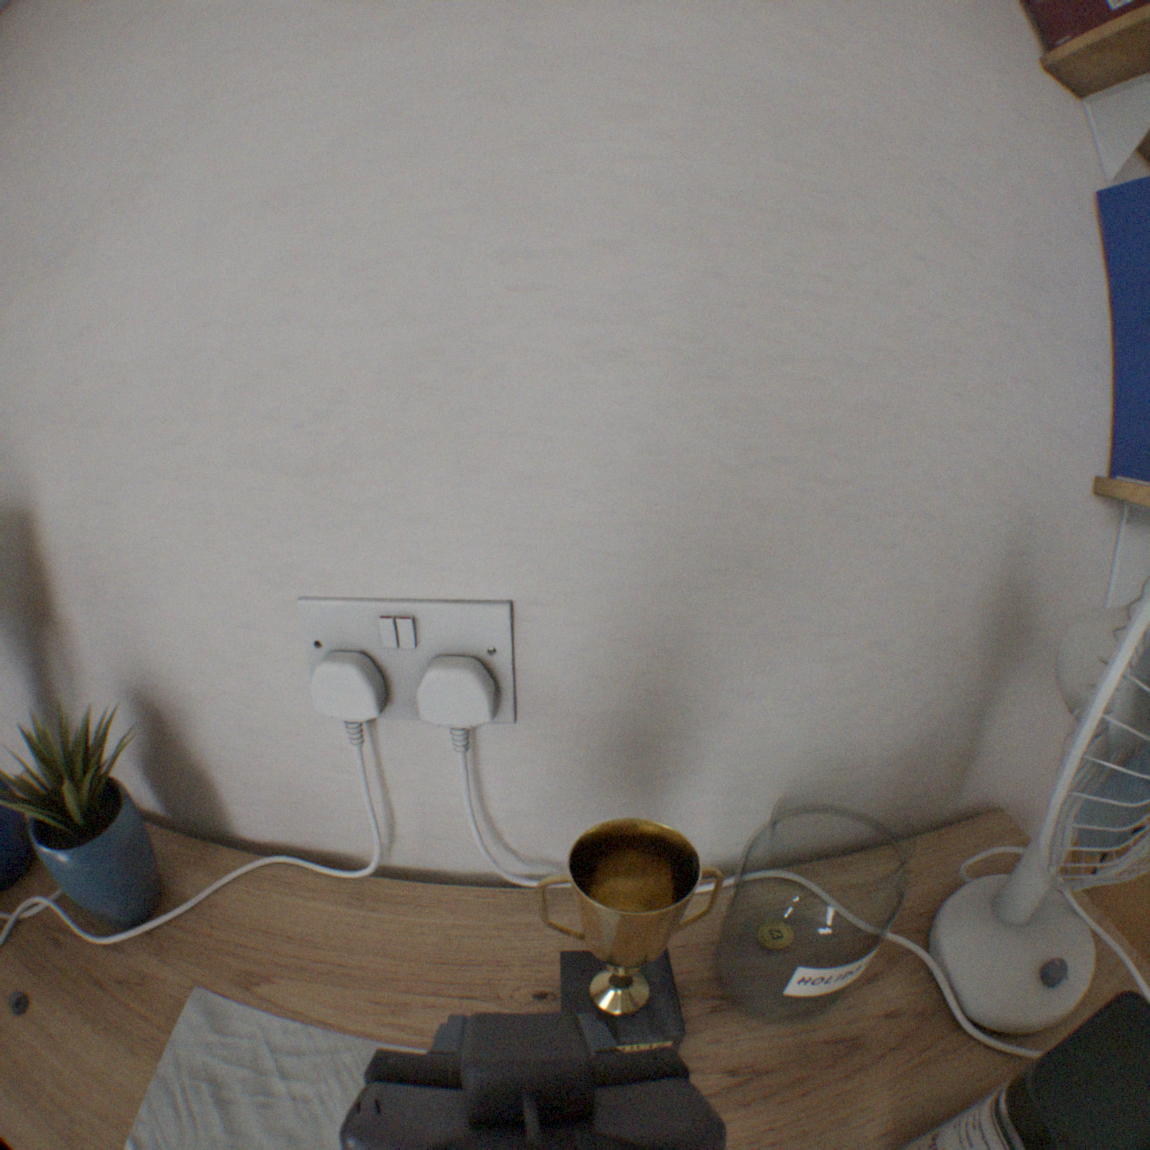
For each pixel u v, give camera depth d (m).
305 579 0.301
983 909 0.256
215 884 0.286
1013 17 0.176
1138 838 0.318
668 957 0.257
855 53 0.218
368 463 0.285
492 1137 0.058
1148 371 0.248
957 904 0.272
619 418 0.290
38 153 0.151
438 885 0.350
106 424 0.255
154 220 0.217
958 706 0.371
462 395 0.280
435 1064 0.095
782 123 0.240
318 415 0.275
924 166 0.248
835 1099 0.160
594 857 0.222
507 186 0.247
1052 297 0.278
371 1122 0.059
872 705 0.359
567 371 0.281
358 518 0.294
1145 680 0.169
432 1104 0.073
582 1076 0.077
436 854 0.368
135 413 0.257
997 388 0.298
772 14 0.208
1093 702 0.139
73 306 0.222
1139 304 0.237
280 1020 0.195
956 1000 0.198
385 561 0.302
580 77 0.226
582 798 0.359
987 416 0.303
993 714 0.380
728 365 0.286
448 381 0.277
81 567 0.280
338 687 0.287
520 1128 0.061
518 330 0.272
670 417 0.292
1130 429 0.285
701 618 0.327
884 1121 0.133
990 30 0.191
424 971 0.266
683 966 0.283
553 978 0.273
